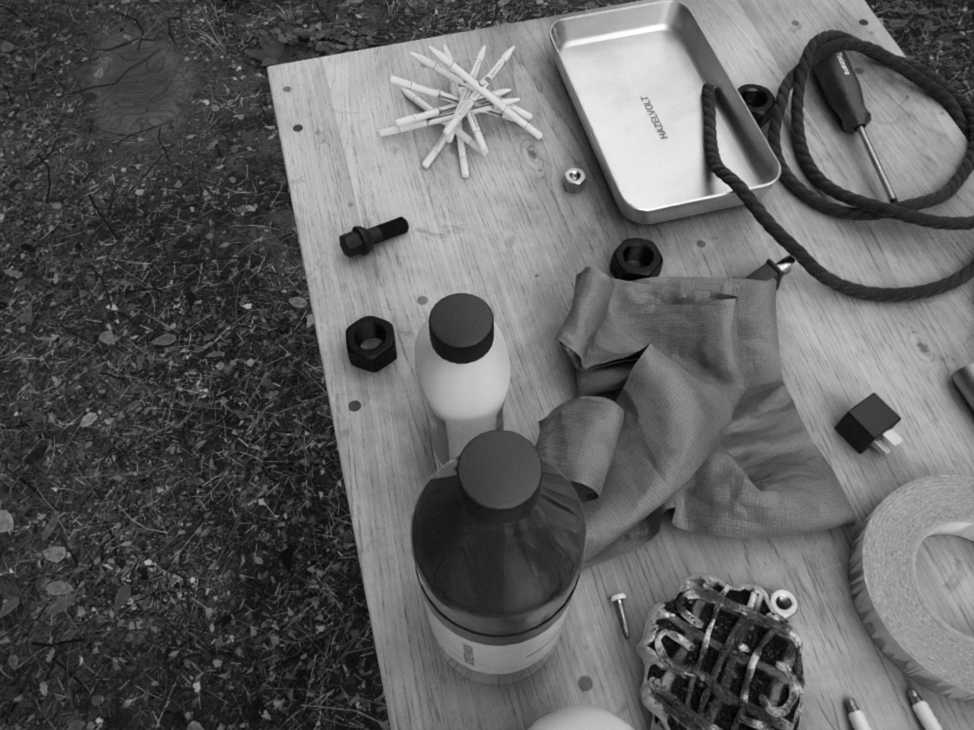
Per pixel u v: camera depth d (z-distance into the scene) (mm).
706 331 606
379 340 655
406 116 775
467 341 432
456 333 435
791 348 651
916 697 518
